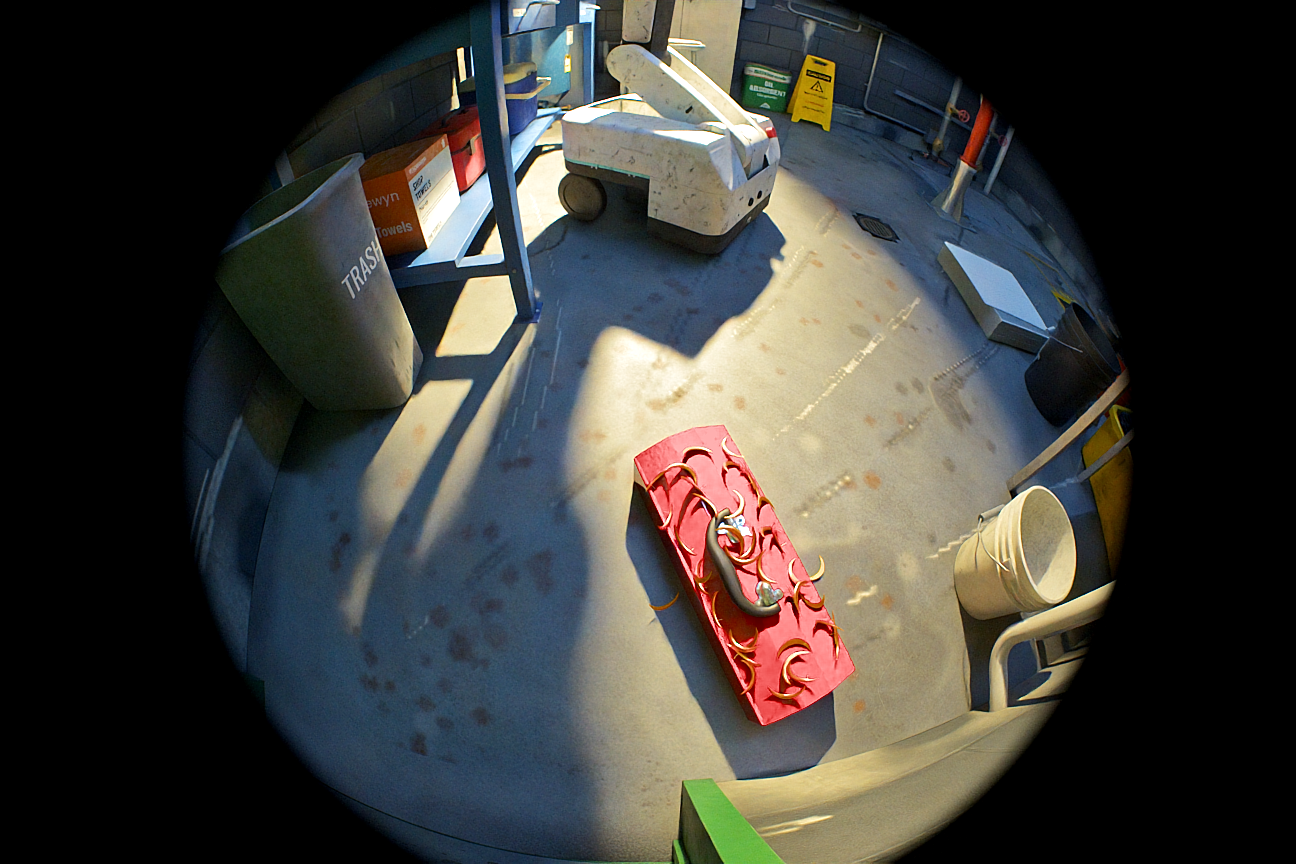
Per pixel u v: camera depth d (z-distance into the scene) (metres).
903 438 0.875
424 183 0.733
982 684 0.575
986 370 1.037
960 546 0.741
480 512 0.736
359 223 0.524
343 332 0.597
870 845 0.197
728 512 0.628
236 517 0.553
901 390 0.949
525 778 0.500
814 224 1.340
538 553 0.706
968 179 1.444
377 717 0.510
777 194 1.448
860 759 0.497
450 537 0.706
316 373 0.682
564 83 1.629
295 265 0.433
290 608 0.577
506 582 0.675
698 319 1.014
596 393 0.884
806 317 1.052
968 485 0.820
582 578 0.690
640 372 0.918
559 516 0.744
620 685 0.602
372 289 0.624
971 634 0.637
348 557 0.659
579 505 0.757
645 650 0.635
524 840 0.430
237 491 0.564
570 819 0.466
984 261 1.236
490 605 0.651
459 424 0.828
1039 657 0.583
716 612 0.586
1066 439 0.603
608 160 0.971
